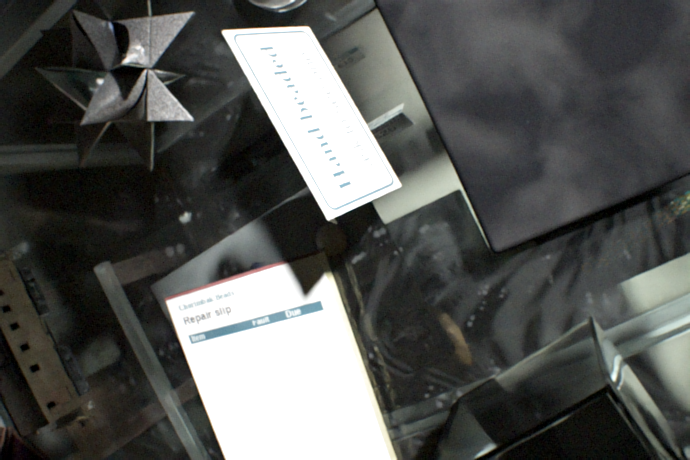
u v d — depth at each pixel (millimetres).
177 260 1477
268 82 228
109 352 1165
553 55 221
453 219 697
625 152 217
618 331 647
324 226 506
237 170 778
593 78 217
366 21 703
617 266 430
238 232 548
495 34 227
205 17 1340
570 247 441
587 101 219
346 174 237
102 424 1064
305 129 231
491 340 709
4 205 1698
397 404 769
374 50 706
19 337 317
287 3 256
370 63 710
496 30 227
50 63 1542
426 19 236
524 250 678
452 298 712
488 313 699
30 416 310
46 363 326
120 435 1088
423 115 697
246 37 231
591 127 220
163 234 1480
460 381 732
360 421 277
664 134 210
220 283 294
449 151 243
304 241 524
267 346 290
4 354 308
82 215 1577
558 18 218
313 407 285
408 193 719
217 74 1351
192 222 843
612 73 214
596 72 216
